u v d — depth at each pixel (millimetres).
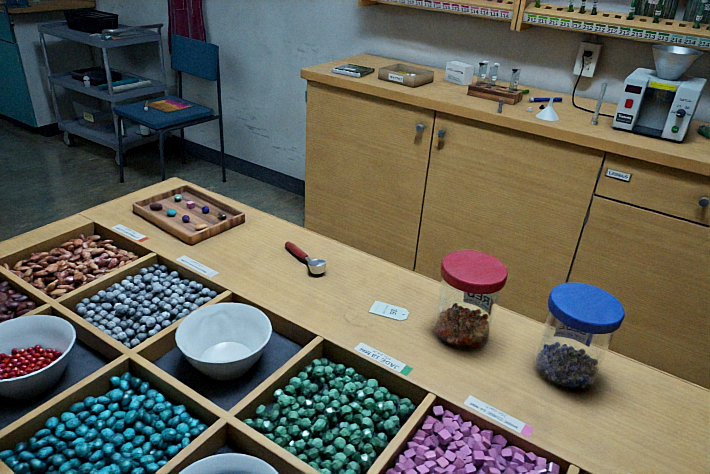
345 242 2629
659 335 1946
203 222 1131
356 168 2419
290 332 894
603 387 793
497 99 2090
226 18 3149
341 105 2334
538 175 1969
